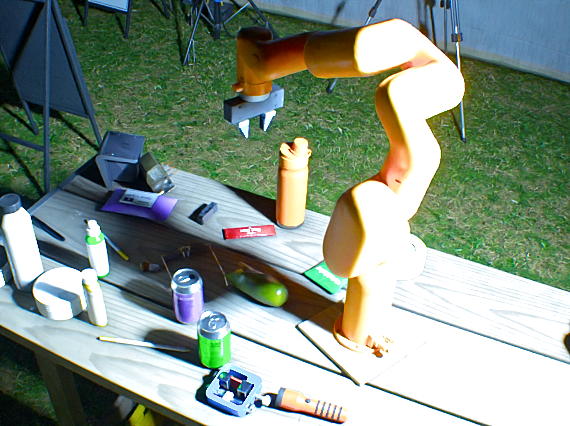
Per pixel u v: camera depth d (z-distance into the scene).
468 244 2.837
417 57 1.107
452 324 1.461
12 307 1.436
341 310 1.464
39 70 2.993
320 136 3.464
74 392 1.599
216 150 3.340
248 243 1.648
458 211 3.021
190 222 1.703
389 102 1.003
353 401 1.284
